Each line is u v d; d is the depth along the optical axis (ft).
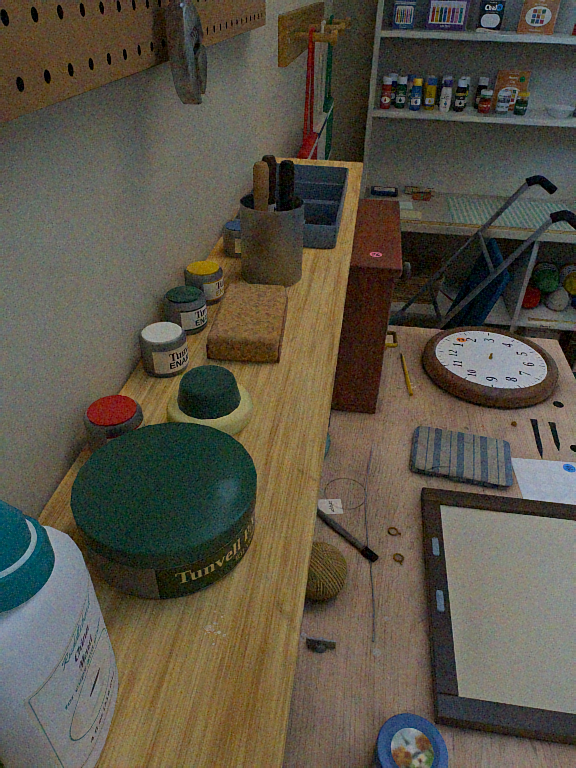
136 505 0.998
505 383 3.350
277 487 1.232
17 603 0.583
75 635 0.671
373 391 3.138
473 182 7.375
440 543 2.429
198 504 1.004
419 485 2.786
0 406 1.002
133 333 1.576
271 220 1.856
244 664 0.914
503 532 2.521
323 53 4.429
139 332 1.619
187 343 1.702
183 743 0.818
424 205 7.059
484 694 1.946
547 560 2.404
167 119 1.670
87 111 1.201
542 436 3.110
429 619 2.170
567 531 2.534
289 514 1.171
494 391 3.257
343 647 2.103
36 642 0.595
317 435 1.375
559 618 2.186
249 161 2.864
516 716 1.864
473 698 1.934
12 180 0.971
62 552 0.659
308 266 2.175
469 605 2.222
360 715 1.910
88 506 0.994
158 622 0.969
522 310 7.374
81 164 1.198
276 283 1.992
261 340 1.576
